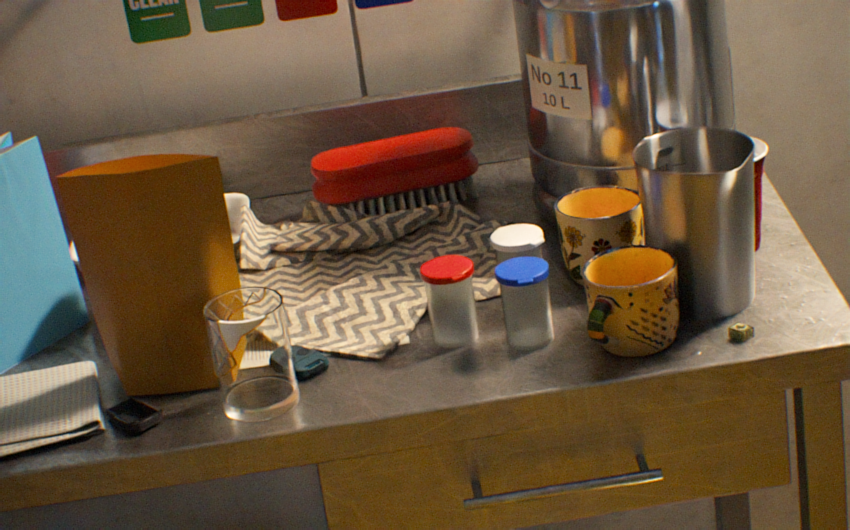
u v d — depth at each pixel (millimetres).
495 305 2098
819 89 2520
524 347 2006
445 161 2319
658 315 1933
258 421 1938
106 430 1960
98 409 1968
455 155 2315
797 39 2491
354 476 1974
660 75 2121
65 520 2673
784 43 2492
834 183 2574
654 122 2140
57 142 2460
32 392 2029
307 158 2423
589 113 2144
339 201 2305
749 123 2531
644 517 2750
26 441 1942
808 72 2510
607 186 2136
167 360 1998
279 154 2418
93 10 2398
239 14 2367
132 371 2004
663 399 1935
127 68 2430
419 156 2307
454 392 1941
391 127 2416
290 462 1926
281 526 2705
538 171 2237
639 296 1917
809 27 2486
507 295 2116
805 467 2011
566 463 1989
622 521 2749
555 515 2012
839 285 2634
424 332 2063
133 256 1959
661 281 1920
